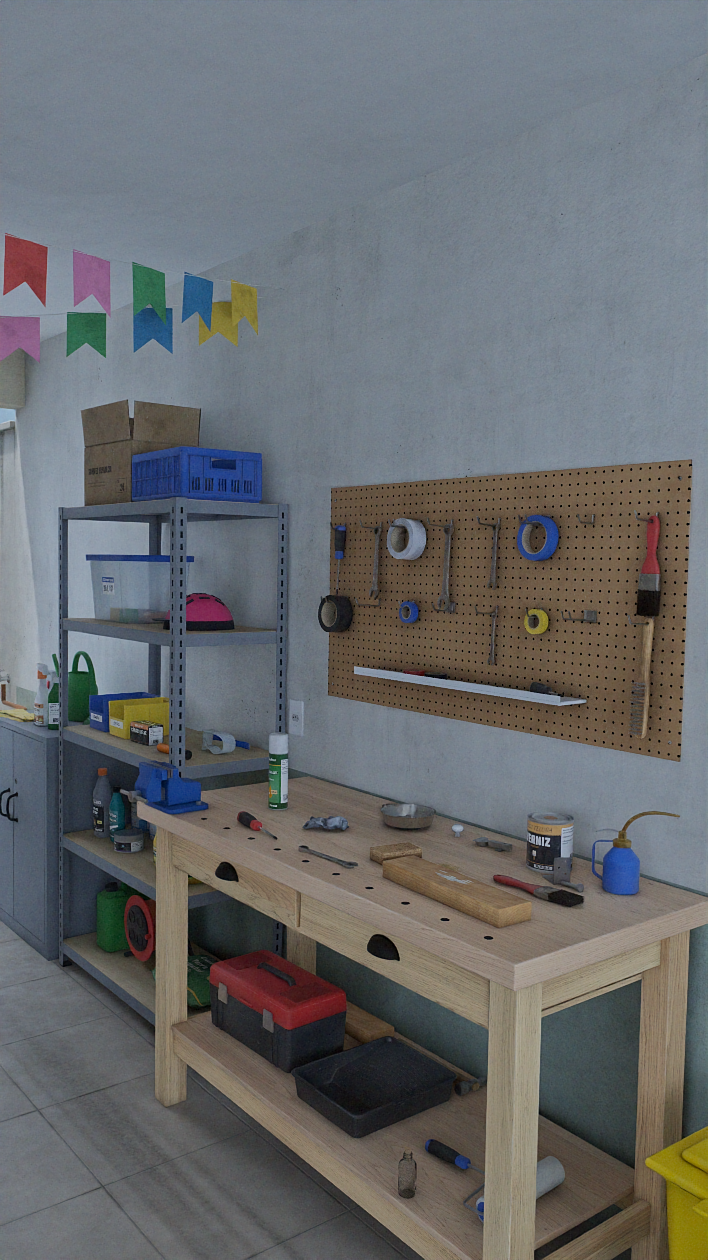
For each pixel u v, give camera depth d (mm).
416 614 2882
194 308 3058
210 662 3890
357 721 3176
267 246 3505
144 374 4263
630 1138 2391
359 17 2044
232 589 3748
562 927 1985
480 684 2701
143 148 2713
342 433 3198
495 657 2665
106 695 3995
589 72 2254
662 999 2163
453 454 2804
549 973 1853
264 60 2226
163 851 2948
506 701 2638
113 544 4546
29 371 5297
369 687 3087
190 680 4018
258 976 2891
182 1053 2937
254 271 3574
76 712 4386
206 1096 3047
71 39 2151
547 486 2510
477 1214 2106
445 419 2825
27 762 4154
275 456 3500
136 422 3570
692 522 2217
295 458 3405
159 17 2057
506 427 2644
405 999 3027
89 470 3827
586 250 2425
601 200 2386
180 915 2971
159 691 4183
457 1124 2470
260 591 3598
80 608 4855
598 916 2052
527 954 1844
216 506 3247
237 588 3720
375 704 3103
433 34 2105
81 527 4821
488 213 2675
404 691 2959
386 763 3068
